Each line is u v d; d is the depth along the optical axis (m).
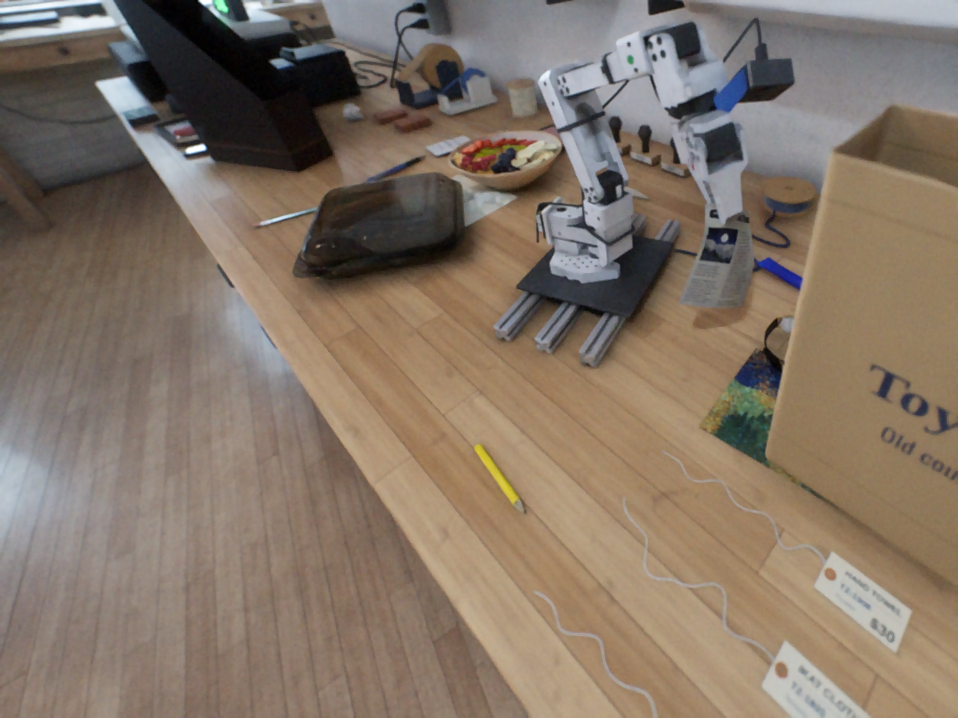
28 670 1.066
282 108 0.901
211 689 1.031
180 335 1.912
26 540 1.292
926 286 0.254
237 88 0.864
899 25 0.537
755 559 0.371
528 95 1.139
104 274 2.259
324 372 0.534
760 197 0.821
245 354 1.819
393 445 0.459
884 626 0.333
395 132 1.112
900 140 0.322
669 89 0.388
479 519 0.401
